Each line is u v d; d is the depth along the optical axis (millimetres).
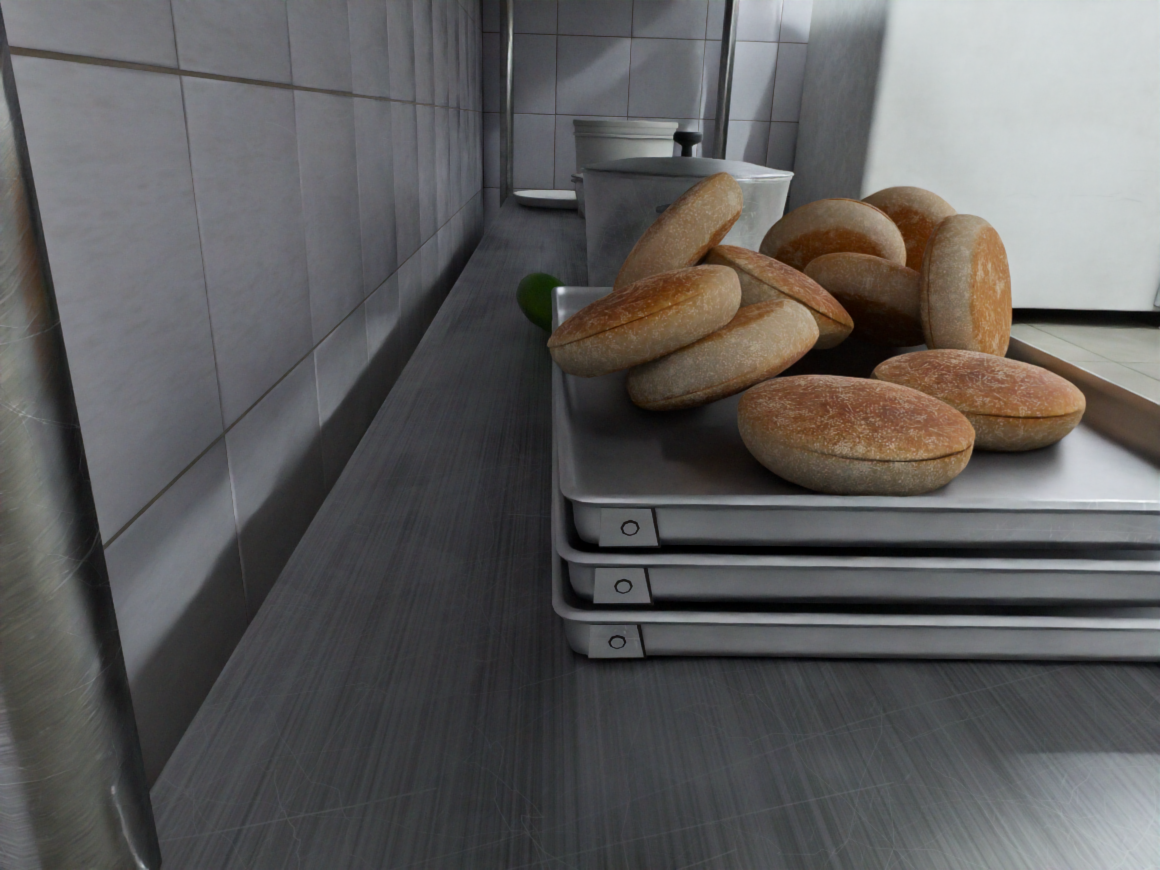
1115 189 1771
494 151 2340
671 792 266
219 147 484
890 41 1663
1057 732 299
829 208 585
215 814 253
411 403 620
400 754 279
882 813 261
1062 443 432
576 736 289
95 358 356
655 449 407
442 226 1503
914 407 365
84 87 343
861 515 308
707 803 262
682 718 300
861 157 1773
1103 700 316
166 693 430
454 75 1625
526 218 1817
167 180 419
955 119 1715
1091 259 1822
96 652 198
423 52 1234
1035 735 297
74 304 339
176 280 432
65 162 331
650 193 886
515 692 311
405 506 456
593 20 2229
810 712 305
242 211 522
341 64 758
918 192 607
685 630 324
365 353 883
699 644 328
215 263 482
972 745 291
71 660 192
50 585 184
